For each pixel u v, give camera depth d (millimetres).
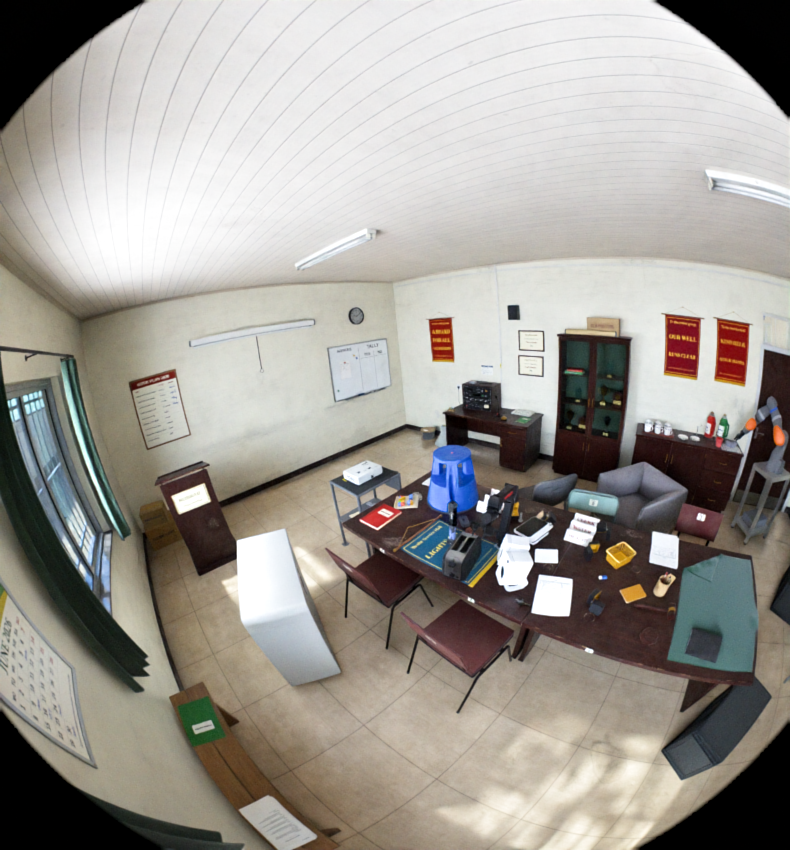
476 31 274
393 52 384
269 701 1366
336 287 4735
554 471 4048
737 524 1955
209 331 3463
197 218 1247
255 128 651
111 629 736
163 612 1986
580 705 1113
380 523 2231
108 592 1133
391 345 5815
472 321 4675
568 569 1541
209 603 2218
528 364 4229
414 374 5892
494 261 3912
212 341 3429
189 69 240
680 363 2656
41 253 611
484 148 973
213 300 3407
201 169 792
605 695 1107
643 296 2776
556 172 1117
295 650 1411
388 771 913
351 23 247
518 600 1378
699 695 596
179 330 3164
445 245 2943
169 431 3266
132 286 1963
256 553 1784
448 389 5427
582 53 252
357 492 2633
